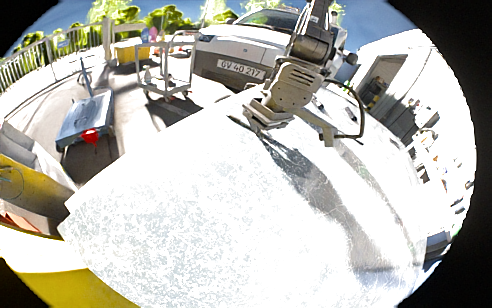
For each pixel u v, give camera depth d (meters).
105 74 2.143
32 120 1.023
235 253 0.168
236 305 0.106
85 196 0.177
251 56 1.074
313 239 0.191
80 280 0.079
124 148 1.057
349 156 0.358
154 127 1.258
